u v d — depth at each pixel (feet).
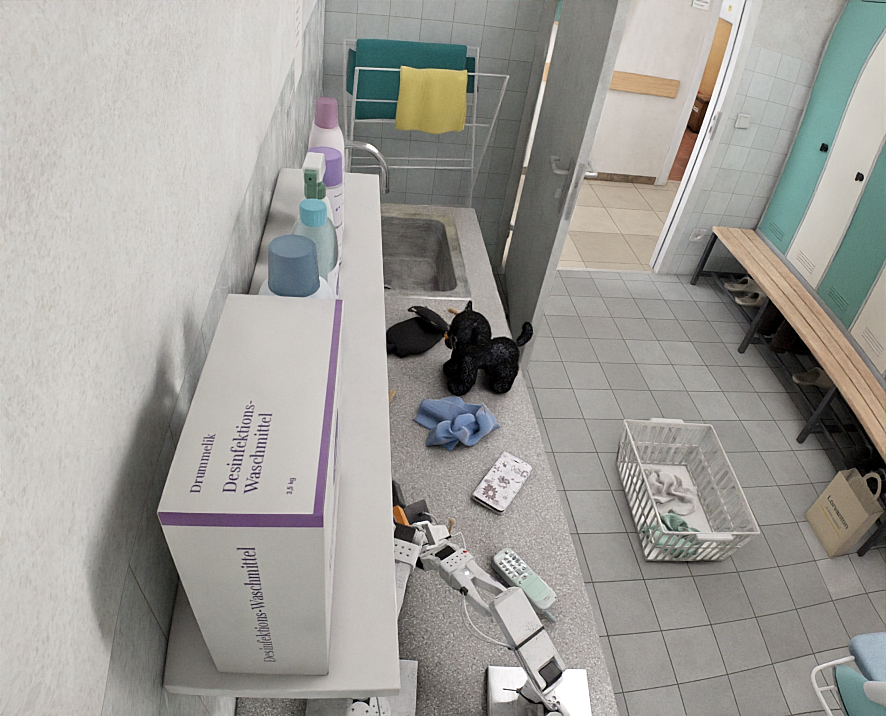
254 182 3.326
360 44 8.323
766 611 6.876
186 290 2.020
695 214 11.817
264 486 1.260
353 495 2.283
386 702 2.967
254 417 1.401
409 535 2.762
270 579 1.376
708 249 11.908
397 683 1.784
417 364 5.109
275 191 4.084
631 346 10.616
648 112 15.016
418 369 5.062
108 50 1.194
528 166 10.620
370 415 2.606
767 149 10.962
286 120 4.636
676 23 13.514
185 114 1.898
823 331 9.272
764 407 9.773
